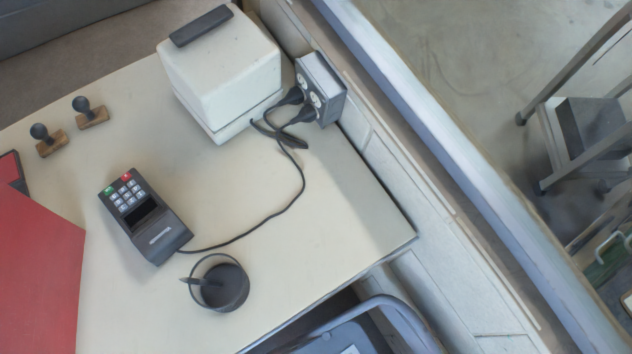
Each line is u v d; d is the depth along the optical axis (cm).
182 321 66.3
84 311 65.9
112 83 82.2
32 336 51.7
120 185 71.1
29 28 182.5
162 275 68.8
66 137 75.6
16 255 49.8
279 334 151.8
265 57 66.0
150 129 78.8
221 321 66.6
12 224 49.3
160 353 64.3
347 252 71.9
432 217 67.7
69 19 190.4
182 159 76.8
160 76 83.3
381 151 72.0
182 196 74.1
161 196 73.9
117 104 80.4
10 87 185.0
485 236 60.7
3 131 77.1
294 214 73.9
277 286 69.1
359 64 71.0
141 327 65.6
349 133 80.8
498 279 58.7
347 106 75.1
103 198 70.1
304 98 78.2
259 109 76.9
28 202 53.3
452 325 84.3
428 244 74.6
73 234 66.1
